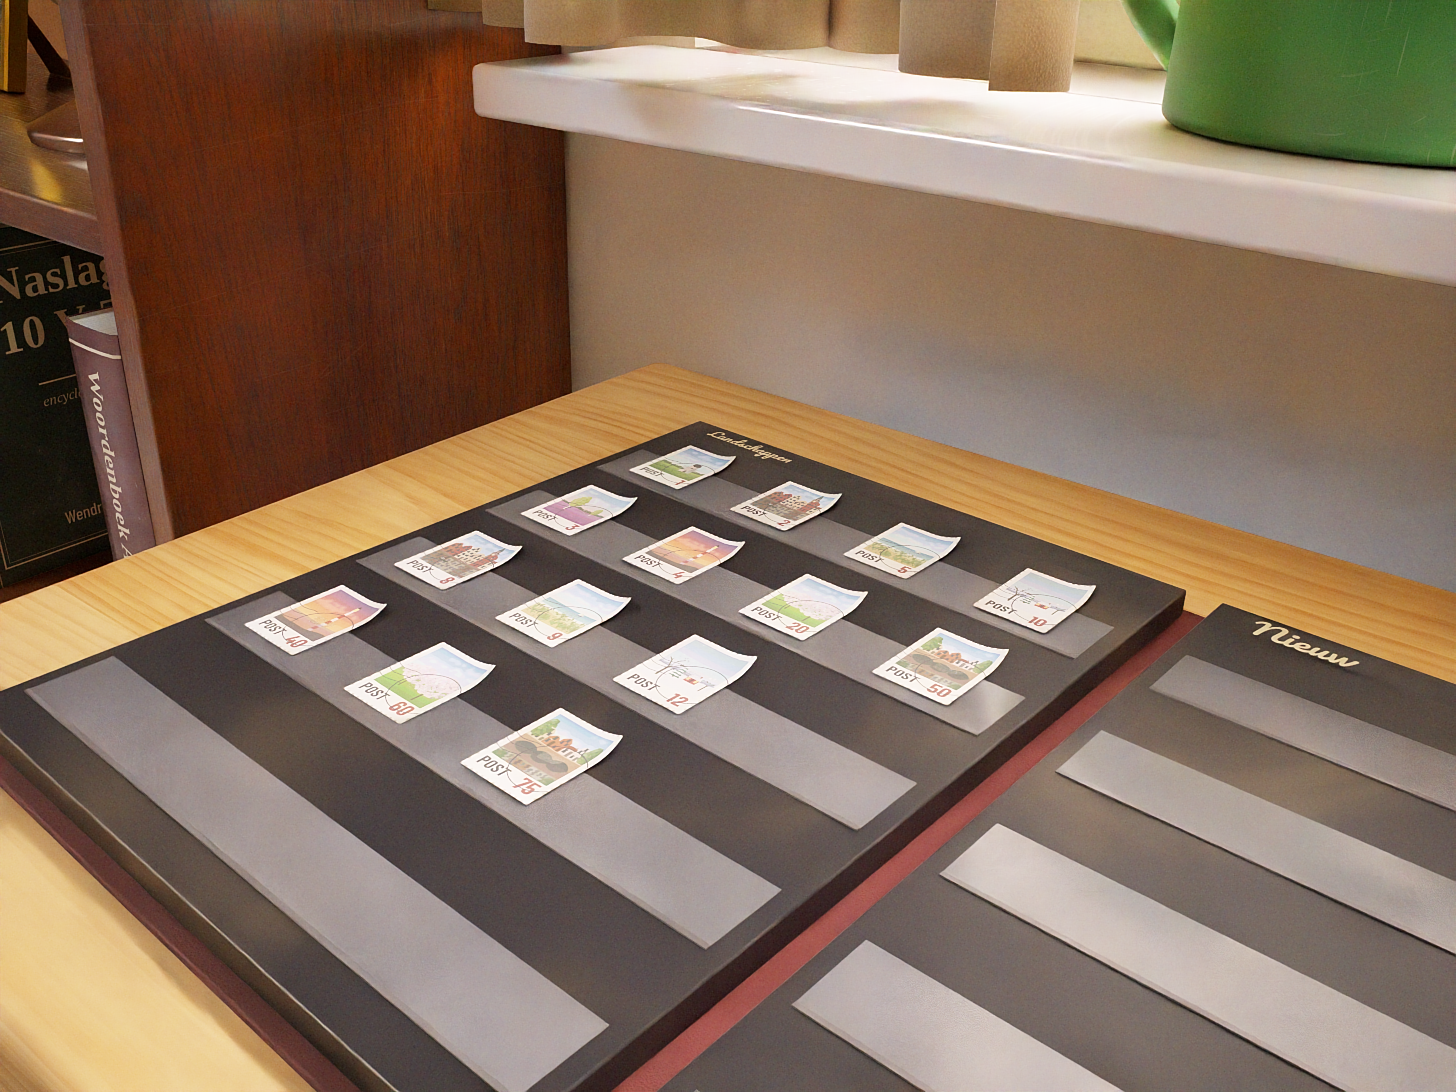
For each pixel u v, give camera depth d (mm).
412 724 365
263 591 430
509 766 348
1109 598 439
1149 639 432
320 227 755
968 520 489
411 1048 265
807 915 309
